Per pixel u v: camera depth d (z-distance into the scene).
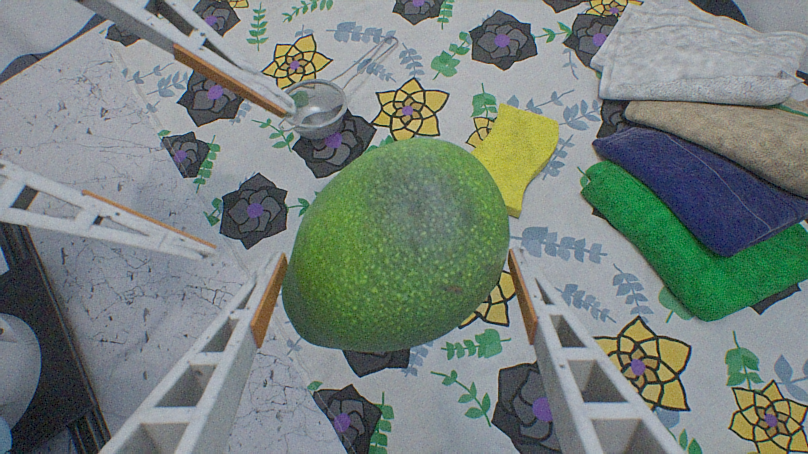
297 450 0.391
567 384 0.095
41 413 0.400
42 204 0.508
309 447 0.391
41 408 0.402
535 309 0.116
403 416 0.390
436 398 0.393
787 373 0.370
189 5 0.589
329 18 0.555
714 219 0.367
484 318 0.411
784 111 0.404
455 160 0.120
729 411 0.365
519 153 0.435
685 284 0.378
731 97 0.399
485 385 0.392
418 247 0.111
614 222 0.415
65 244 0.487
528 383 0.389
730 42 0.434
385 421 0.391
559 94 0.483
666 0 0.511
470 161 0.124
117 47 0.577
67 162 0.524
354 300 0.119
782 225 0.369
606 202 0.415
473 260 0.114
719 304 0.368
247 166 0.495
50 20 0.565
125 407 0.420
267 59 0.543
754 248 0.377
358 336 0.127
